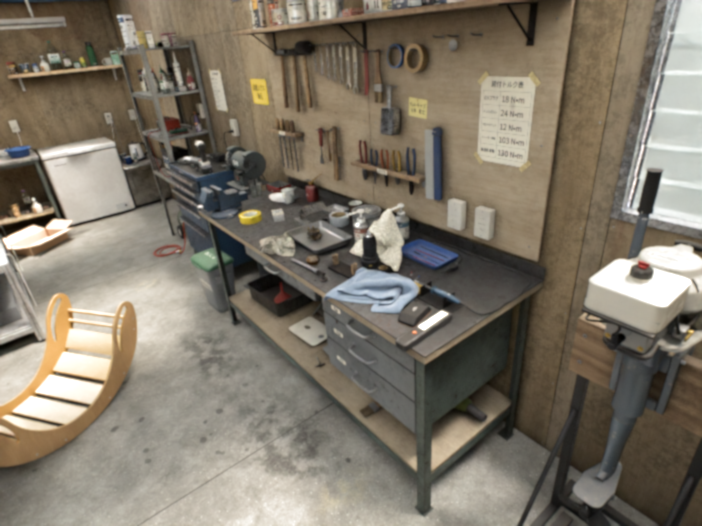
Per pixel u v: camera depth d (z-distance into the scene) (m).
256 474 1.989
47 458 2.161
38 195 5.237
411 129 1.907
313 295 1.883
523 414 2.022
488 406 1.961
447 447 1.788
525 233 1.631
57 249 4.532
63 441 2.189
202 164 3.194
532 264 1.684
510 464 1.933
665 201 1.308
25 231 4.720
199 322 3.123
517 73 1.445
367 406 2.001
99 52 5.153
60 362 2.664
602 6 1.230
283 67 2.492
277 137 2.971
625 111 1.274
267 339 2.600
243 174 2.942
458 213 1.812
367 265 1.840
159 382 2.592
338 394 2.099
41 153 4.757
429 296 1.621
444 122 1.752
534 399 1.937
